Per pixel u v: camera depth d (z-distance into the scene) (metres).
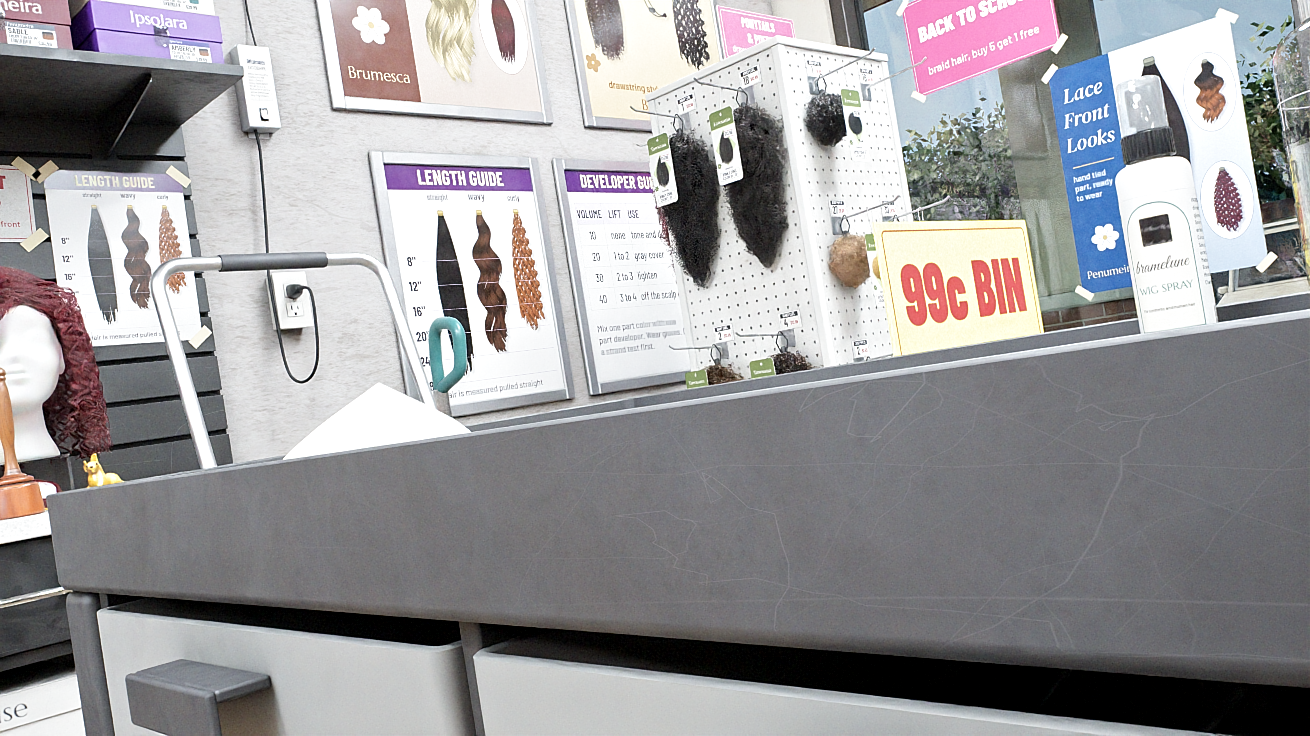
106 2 1.753
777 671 0.441
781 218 2.073
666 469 0.266
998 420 0.201
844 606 0.231
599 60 2.913
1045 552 0.197
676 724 0.279
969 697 0.487
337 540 0.393
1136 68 2.777
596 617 0.291
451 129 2.561
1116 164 2.837
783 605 0.244
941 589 0.214
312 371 2.139
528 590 0.312
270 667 0.456
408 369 2.386
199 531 0.486
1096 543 0.190
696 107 2.231
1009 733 0.211
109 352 1.961
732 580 0.254
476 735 0.363
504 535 0.318
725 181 2.076
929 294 1.003
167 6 1.824
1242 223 2.637
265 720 0.465
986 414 0.203
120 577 0.571
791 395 0.236
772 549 0.244
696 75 2.215
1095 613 0.192
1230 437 0.173
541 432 0.300
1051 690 0.433
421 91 2.509
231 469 0.454
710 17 3.251
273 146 2.248
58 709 1.510
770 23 2.354
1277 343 0.167
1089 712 0.444
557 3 2.842
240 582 0.459
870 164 2.232
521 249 2.652
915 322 0.982
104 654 0.617
